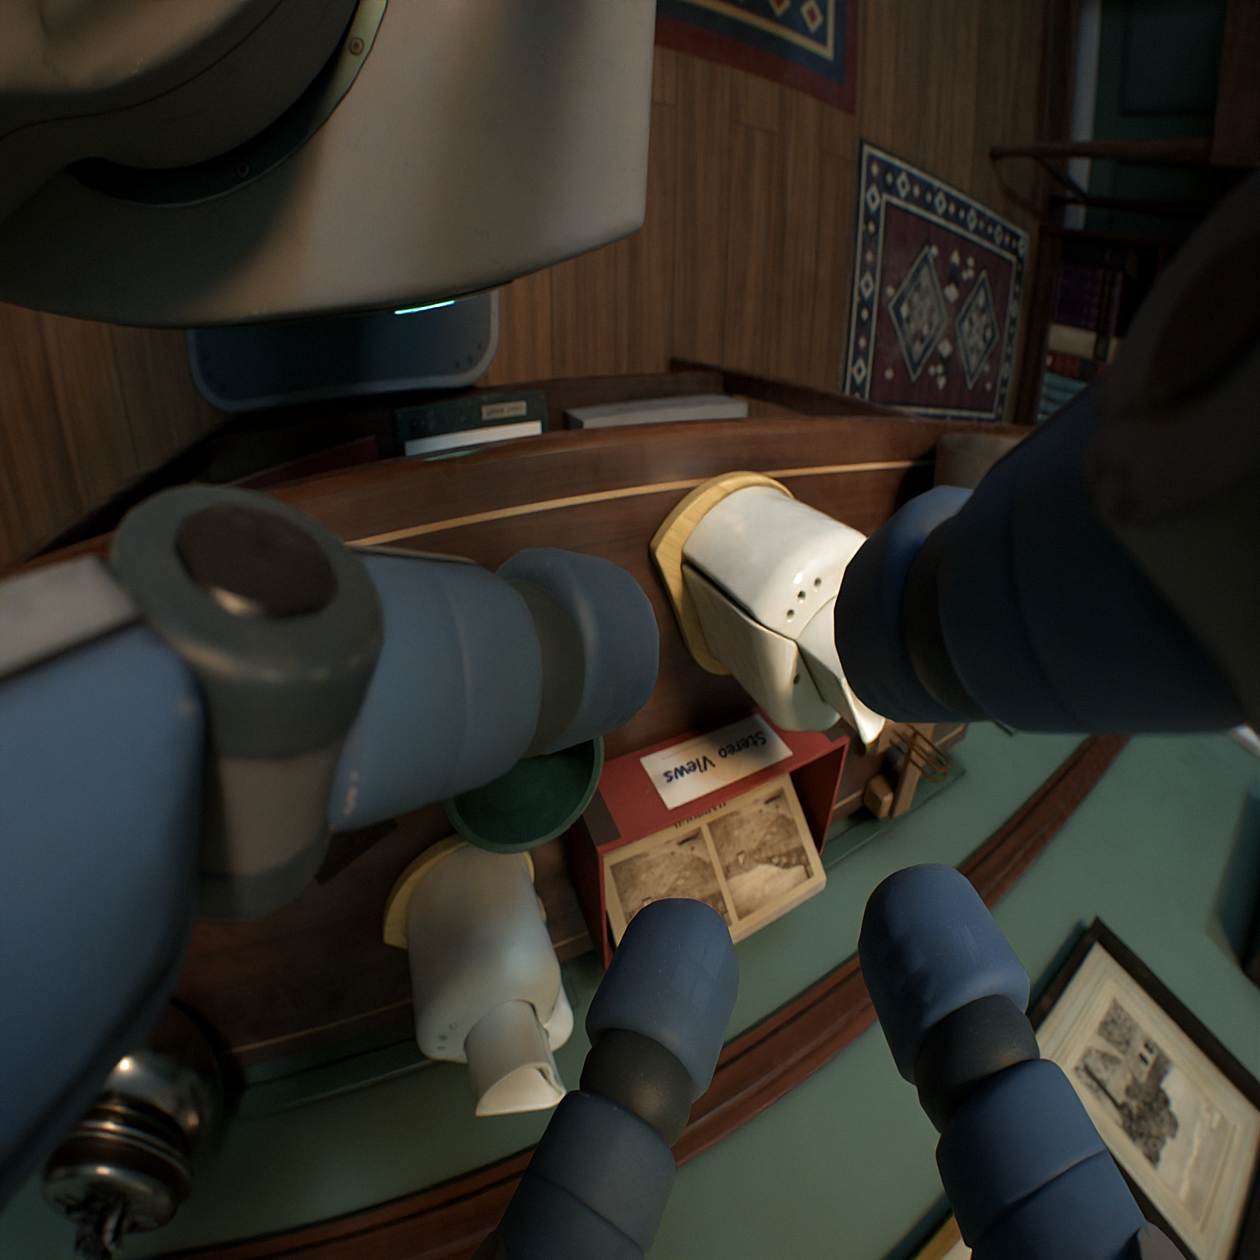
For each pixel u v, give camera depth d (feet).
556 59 0.534
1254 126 1.836
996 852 1.589
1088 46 3.797
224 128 0.352
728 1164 1.000
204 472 1.925
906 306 4.257
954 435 1.194
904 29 3.139
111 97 0.222
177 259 0.429
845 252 3.786
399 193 0.527
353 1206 0.863
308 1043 1.036
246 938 0.862
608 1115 0.206
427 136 0.513
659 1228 0.898
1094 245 4.192
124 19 0.195
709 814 1.259
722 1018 0.264
